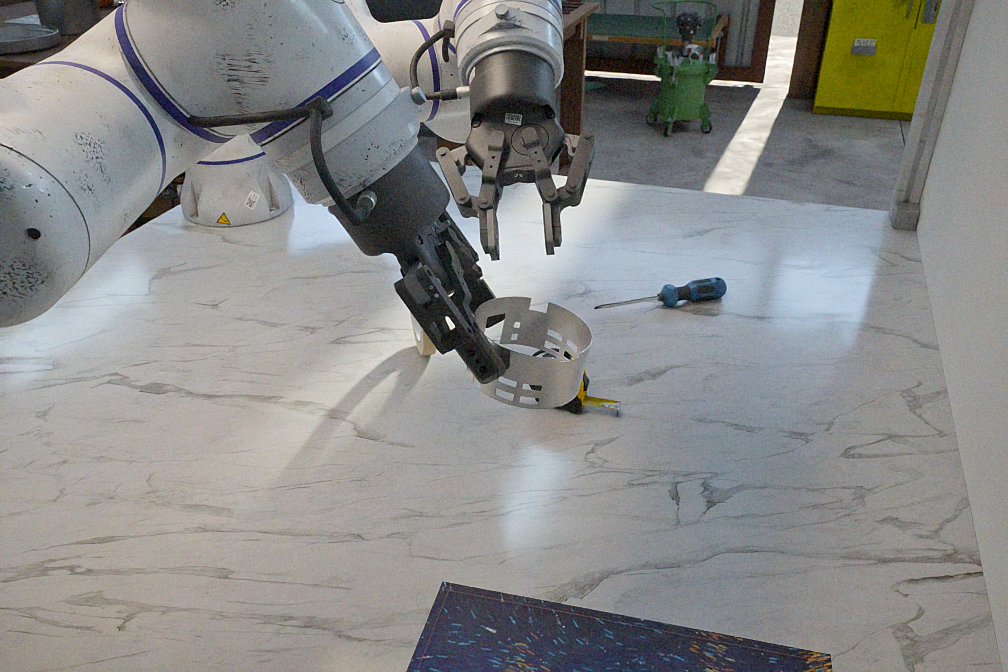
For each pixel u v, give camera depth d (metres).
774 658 0.689
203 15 0.470
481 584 0.761
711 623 0.721
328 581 0.766
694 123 4.677
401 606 0.740
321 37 0.488
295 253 1.368
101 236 0.424
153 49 0.482
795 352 1.092
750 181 3.897
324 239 1.414
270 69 0.483
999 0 1.094
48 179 0.382
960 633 0.710
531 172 0.682
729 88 5.299
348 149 0.510
